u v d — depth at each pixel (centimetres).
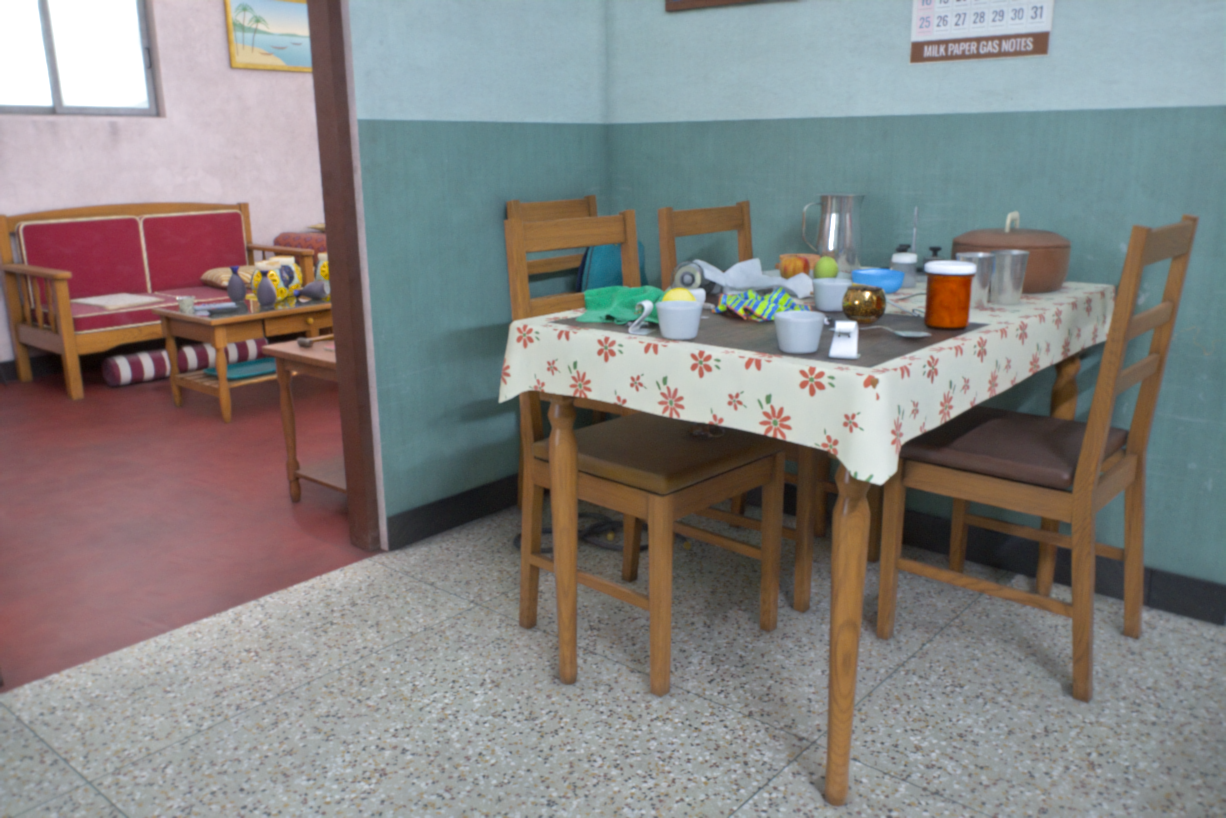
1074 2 224.9
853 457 143.4
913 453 210.9
